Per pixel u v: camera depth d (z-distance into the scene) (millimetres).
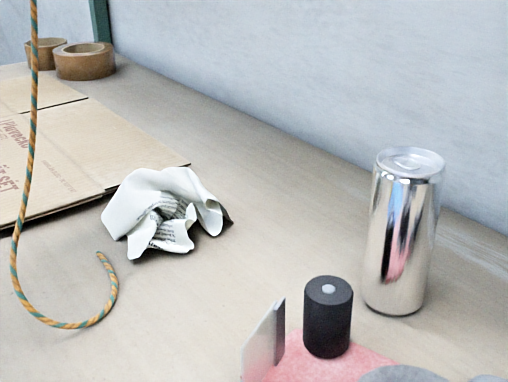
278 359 406
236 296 482
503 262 520
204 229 578
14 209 585
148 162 684
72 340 438
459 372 403
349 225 581
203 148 760
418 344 428
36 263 530
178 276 508
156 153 707
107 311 463
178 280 503
